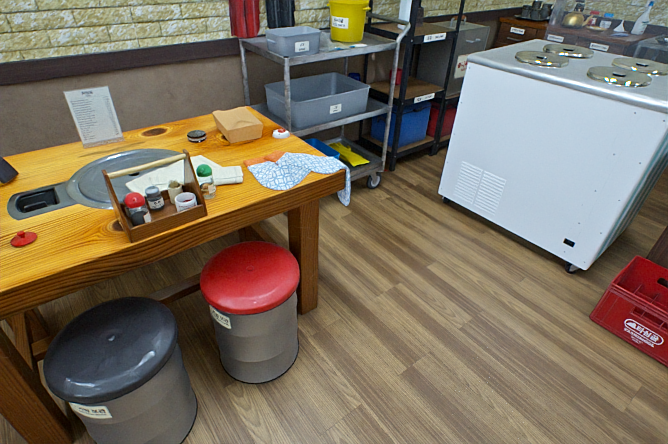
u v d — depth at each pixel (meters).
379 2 2.522
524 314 1.771
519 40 3.225
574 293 1.889
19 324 1.404
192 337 1.608
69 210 1.084
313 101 1.970
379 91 2.640
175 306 1.737
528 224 2.050
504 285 1.916
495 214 2.182
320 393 1.432
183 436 1.279
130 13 1.736
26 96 1.647
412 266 2.004
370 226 2.268
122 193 1.157
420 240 2.179
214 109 2.187
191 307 1.735
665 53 2.918
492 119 1.992
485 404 1.420
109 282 1.839
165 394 1.118
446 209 2.439
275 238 2.148
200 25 1.930
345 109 2.134
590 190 1.757
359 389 1.450
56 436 1.206
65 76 1.680
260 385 1.448
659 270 1.728
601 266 2.056
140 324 1.108
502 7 3.326
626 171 1.624
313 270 1.605
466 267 2.012
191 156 1.366
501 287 1.905
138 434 1.118
